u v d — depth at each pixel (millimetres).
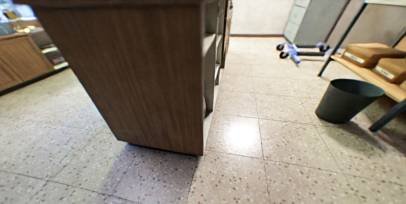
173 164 932
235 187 806
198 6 392
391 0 1080
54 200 800
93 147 1064
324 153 950
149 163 944
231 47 2819
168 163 939
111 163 955
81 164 960
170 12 416
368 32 2288
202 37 443
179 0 376
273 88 1596
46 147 1085
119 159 977
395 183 805
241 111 1315
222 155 969
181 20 423
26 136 1183
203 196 777
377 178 826
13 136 1191
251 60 2258
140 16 442
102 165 947
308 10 2288
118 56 553
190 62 503
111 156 998
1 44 1619
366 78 1170
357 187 791
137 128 847
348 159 914
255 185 810
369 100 961
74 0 437
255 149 994
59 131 1210
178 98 623
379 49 1304
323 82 1650
